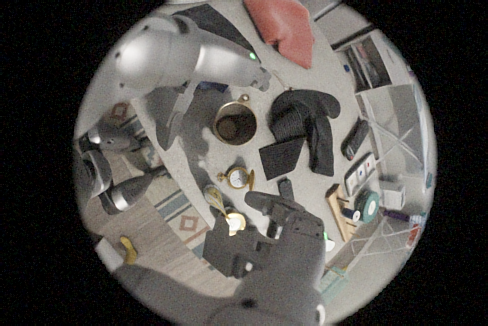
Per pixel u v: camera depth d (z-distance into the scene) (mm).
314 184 427
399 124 1613
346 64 1662
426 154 1131
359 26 1069
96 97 50
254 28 335
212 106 314
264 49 349
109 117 881
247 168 351
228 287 1316
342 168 471
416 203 1776
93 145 364
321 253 90
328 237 471
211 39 99
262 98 355
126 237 952
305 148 408
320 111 408
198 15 276
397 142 1489
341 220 466
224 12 301
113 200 393
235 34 315
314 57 411
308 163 414
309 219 126
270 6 298
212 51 102
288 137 373
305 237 101
